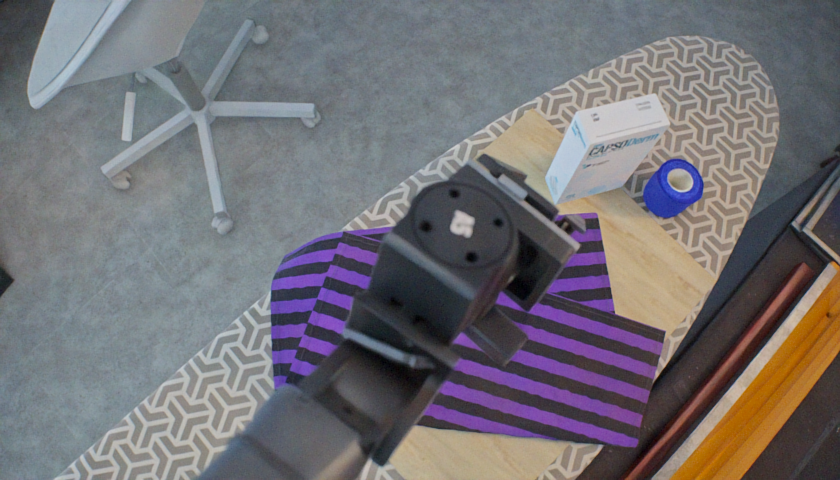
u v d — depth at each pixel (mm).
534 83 1706
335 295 634
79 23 1175
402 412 329
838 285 734
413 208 310
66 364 1452
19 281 1523
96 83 1721
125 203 1594
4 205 1595
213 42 1760
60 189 1609
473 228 311
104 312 1496
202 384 608
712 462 667
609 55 1740
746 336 736
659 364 613
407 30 1766
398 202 671
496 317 464
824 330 715
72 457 1378
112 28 918
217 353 618
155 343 1471
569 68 1724
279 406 284
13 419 1405
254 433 270
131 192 1604
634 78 724
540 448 585
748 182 679
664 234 657
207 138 1529
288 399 288
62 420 1407
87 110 1691
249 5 1804
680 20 1787
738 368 722
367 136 1652
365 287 636
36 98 1103
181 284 1521
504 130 700
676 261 646
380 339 342
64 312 1496
